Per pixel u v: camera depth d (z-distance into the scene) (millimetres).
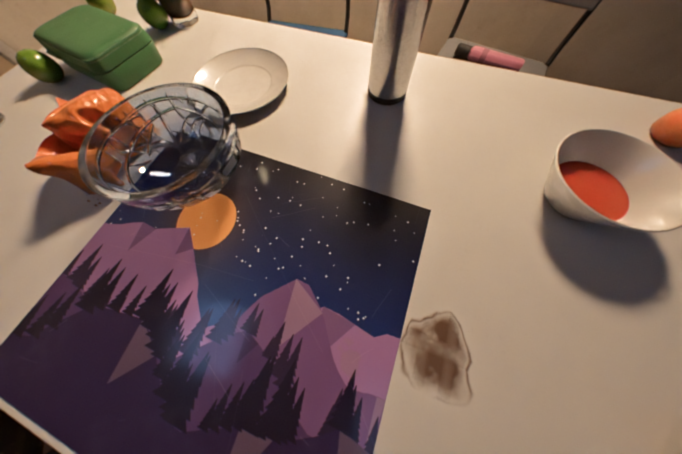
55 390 253
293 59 485
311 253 307
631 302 269
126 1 618
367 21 1282
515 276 286
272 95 419
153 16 513
